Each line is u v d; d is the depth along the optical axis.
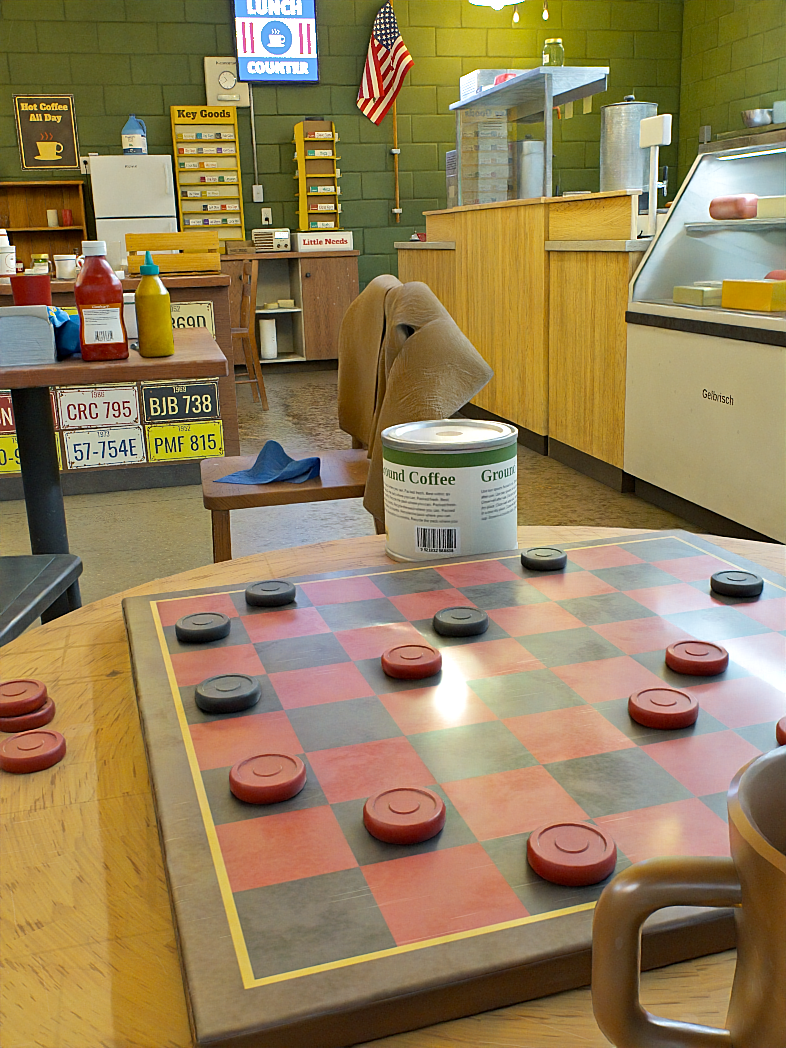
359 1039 0.306
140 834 0.421
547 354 4.486
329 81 7.733
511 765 0.434
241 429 5.480
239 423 5.662
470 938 0.328
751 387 2.998
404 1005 0.307
